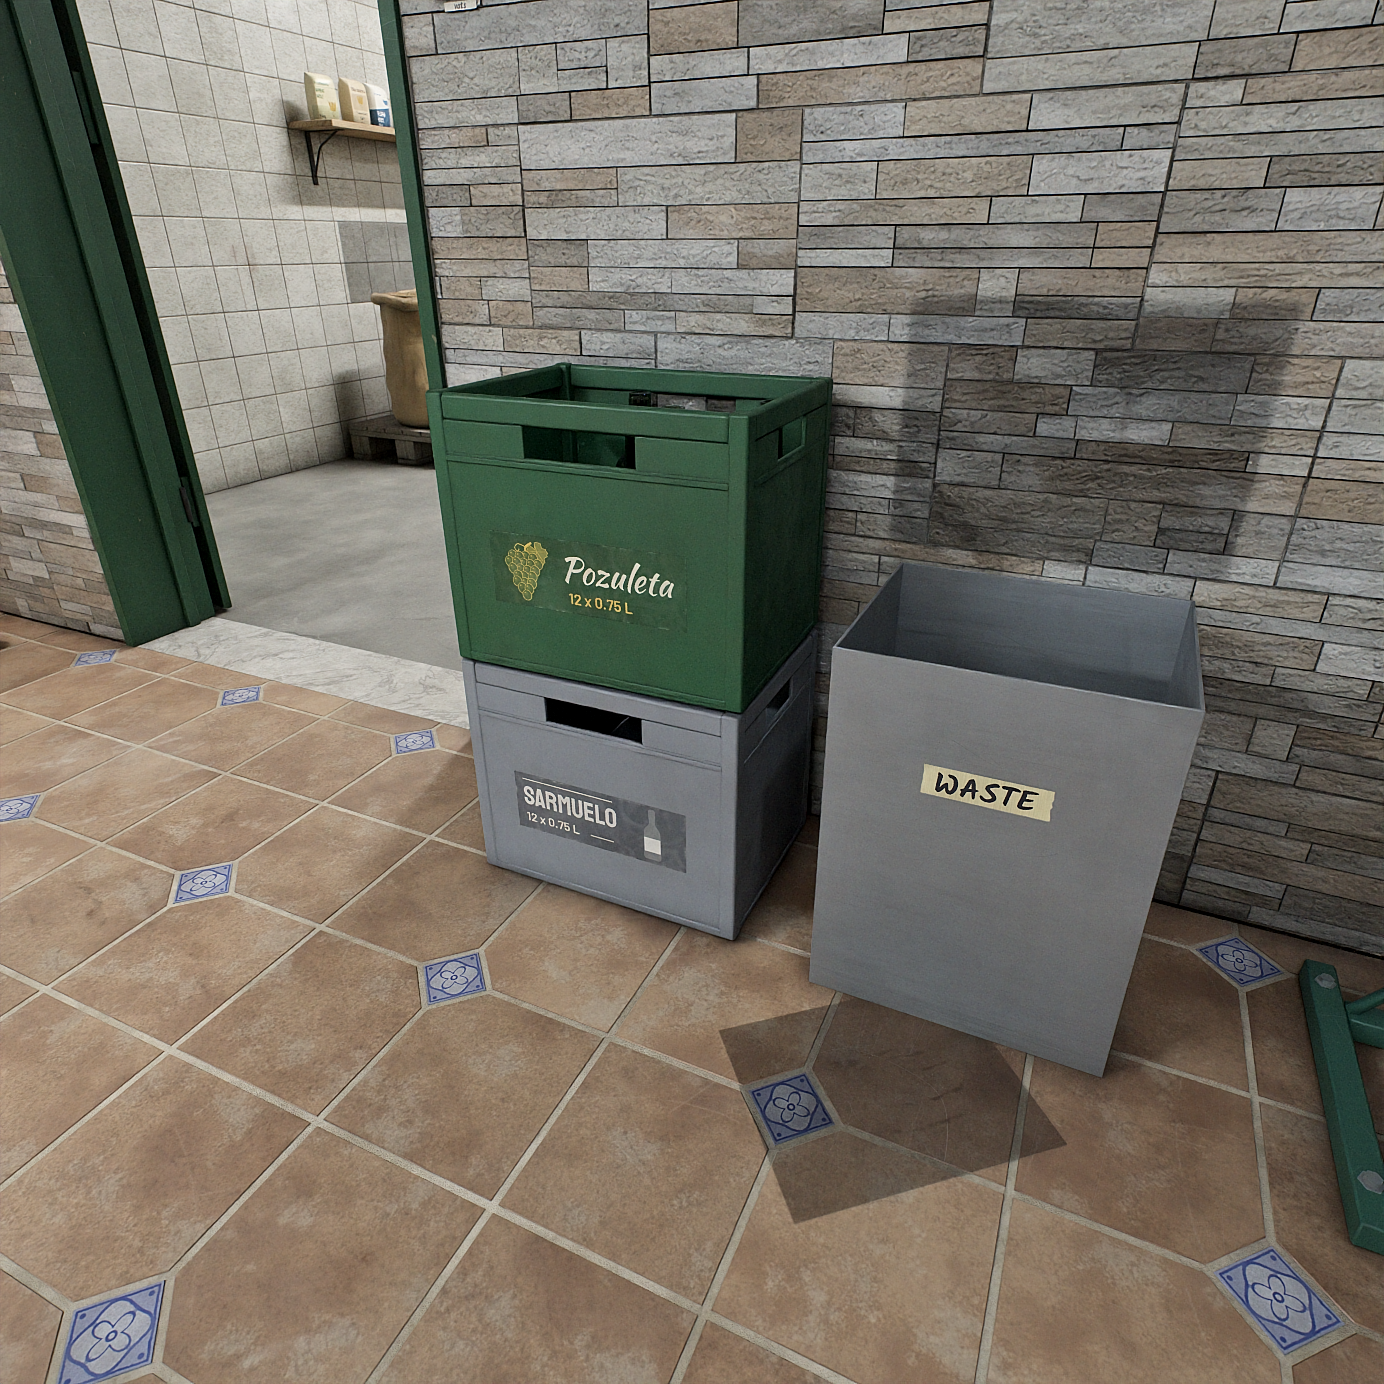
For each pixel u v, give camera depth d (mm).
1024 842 916
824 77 1025
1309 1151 917
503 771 1235
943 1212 858
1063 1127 940
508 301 1309
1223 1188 881
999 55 950
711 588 979
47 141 1715
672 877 1180
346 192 3609
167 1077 1000
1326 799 1110
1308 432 967
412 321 3478
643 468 952
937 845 962
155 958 1165
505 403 987
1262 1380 735
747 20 1032
